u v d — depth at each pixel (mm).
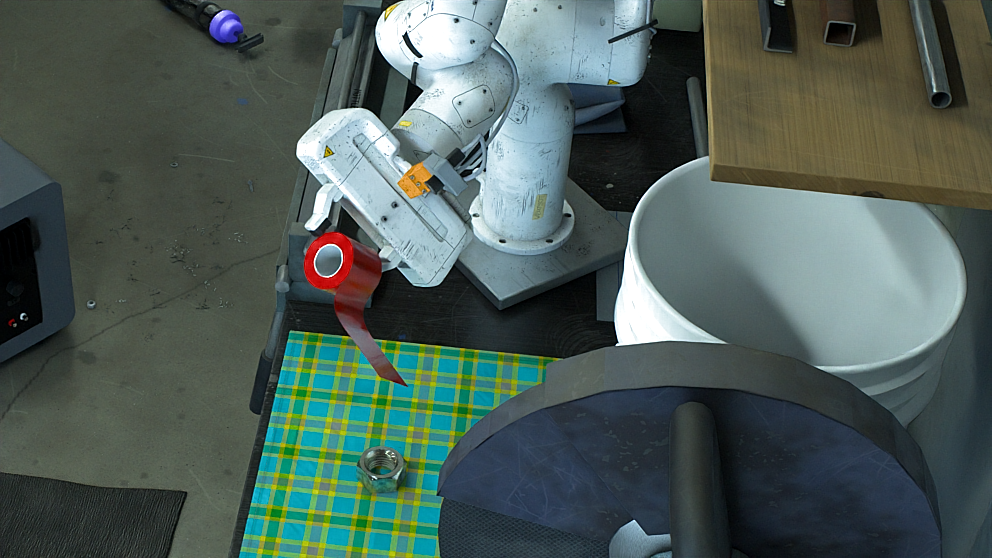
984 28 1548
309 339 2024
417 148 1756
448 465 1296
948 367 1761
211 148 3754
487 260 2088
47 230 3144
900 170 1401
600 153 2262
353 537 1812
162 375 3267
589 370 1212
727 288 1773
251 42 3956
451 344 2015
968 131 1437
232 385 3244
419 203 1753
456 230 1771
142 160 3730
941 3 1577
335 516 1833
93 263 3497
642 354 1204
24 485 3073
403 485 1861
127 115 3846
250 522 1830
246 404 3209
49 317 3274
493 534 1339
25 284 3177
